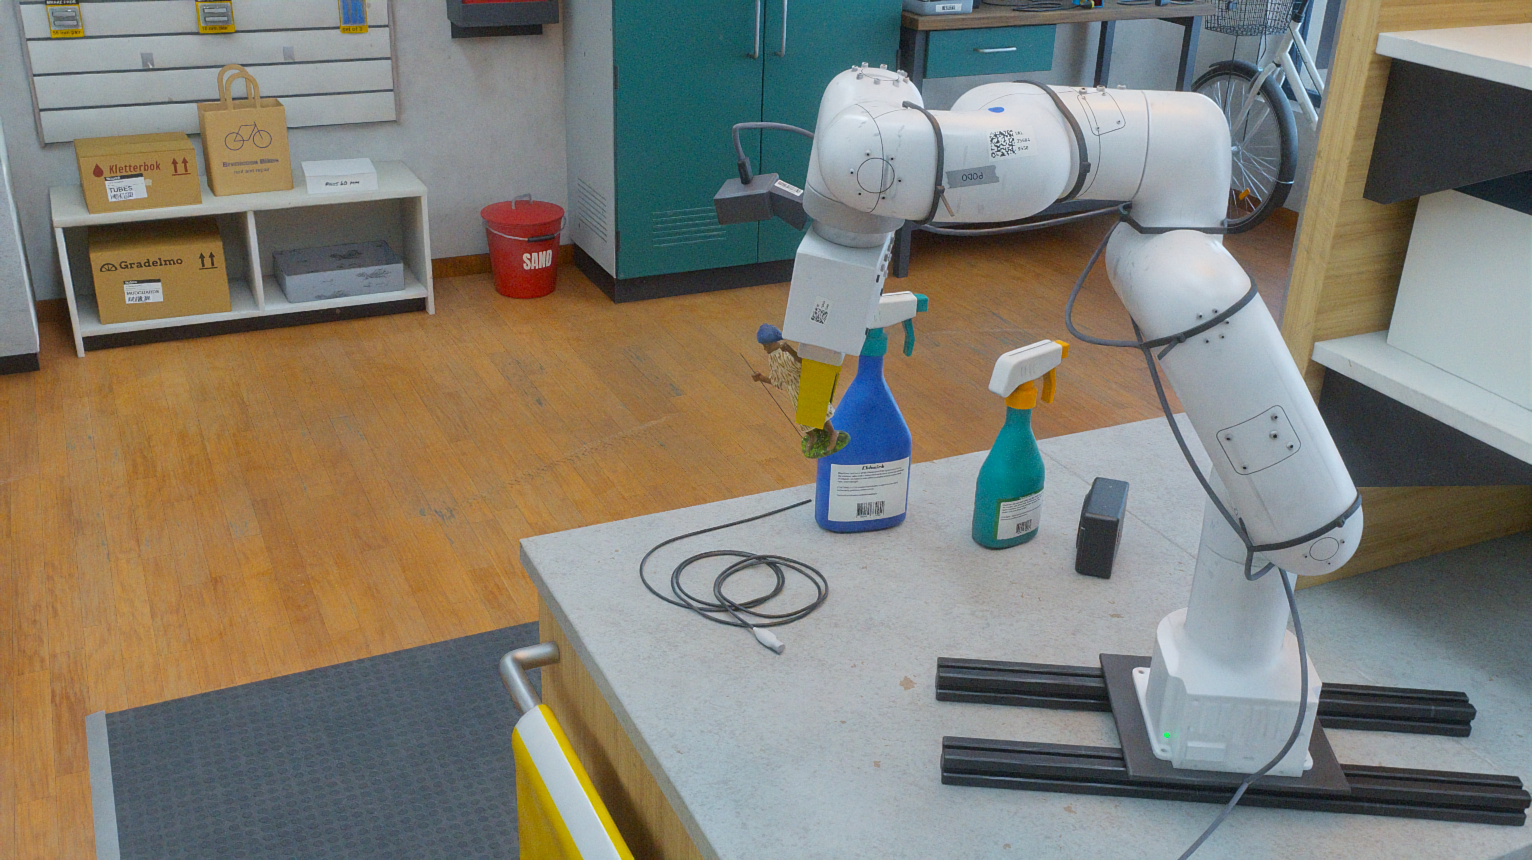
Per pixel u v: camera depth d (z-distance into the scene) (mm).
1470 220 1285
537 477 3636
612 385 4177
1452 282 1312
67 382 4067
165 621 2993
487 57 4741
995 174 973
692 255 4777
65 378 4091
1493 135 1209
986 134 967
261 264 4671
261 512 3425
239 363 4231
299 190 4382
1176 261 986
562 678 1540
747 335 4572
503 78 4791
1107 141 1012
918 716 1311
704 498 3564
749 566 1537
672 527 1614
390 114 4649
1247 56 5927
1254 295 972
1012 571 1552
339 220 4723
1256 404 989
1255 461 1009
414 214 4606
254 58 4408
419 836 2426
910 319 1544
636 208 4623
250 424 3860
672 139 4583
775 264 4999
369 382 4138
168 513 3406
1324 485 1019
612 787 1427
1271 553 1057
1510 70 1161
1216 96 6120
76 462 3627
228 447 3731
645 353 4407
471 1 4514
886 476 1593
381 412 3956
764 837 1158
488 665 2881
